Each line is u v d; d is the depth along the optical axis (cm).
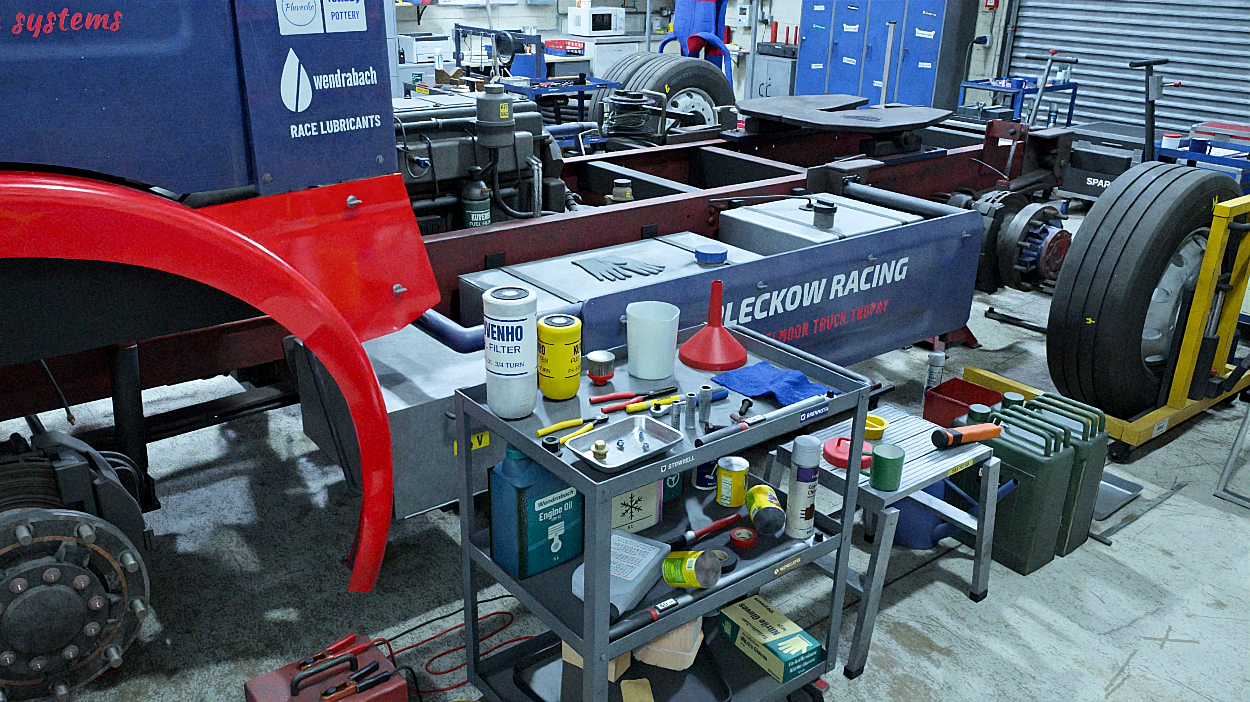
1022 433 308.0
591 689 192.5
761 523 233.3
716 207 376.4
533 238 329.1
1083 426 303.6
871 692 257.6
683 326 275.0
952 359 470.2
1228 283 389.7
